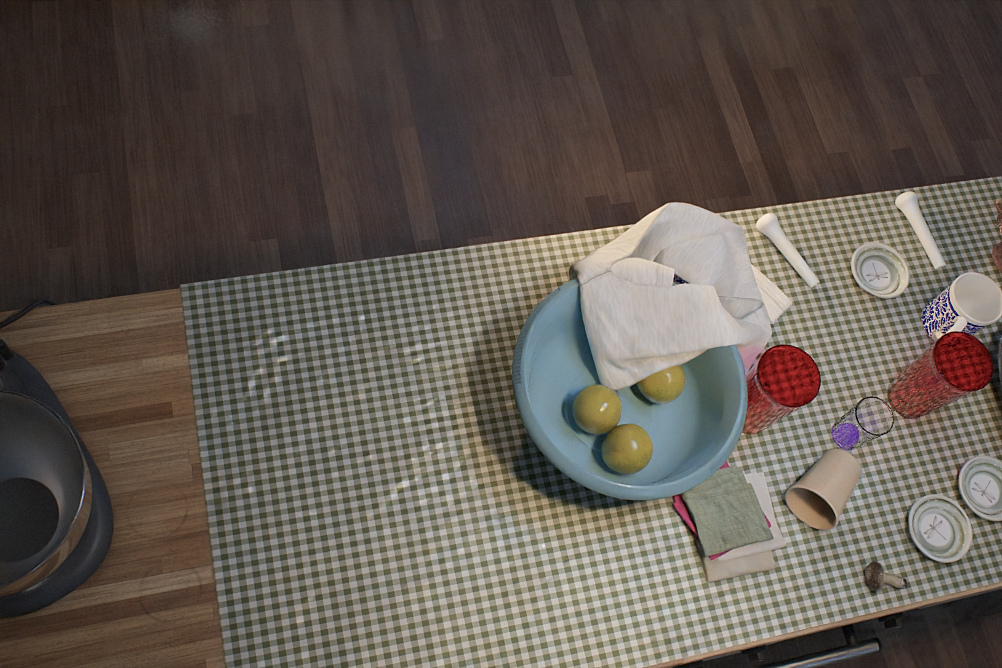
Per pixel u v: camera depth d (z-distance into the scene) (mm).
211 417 1382
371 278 1498
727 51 2962
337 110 2682
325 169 2608
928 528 1470
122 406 1370
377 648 1299
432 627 1320
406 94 2734
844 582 1428
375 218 2576
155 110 2599
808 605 1407
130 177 2516
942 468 1520
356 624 1307
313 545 1337
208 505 1336
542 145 2737
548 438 1300
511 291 1525
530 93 2798
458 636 1320
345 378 1432
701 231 1471
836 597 1418
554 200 2676
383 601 1323
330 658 1286
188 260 2454
